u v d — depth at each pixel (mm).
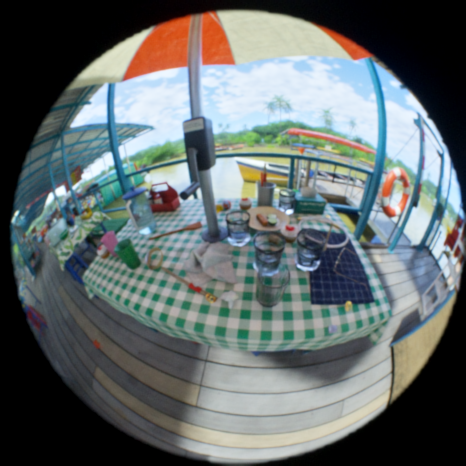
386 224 1766
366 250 1338
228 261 426
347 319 238
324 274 353
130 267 396
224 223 604
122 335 727
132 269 405
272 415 324
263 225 554
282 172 4175
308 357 636
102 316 812
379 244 1316
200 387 525
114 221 1436
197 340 320
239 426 258
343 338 245
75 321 614
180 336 332
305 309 287
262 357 696
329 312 267
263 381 552
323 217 607
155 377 517
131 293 332
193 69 171
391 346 381
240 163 4643
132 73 309
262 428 229
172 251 479
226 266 413
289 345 267
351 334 230
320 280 340
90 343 519
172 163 1111
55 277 986
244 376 593
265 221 549
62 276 1064
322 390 393
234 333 260
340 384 375
